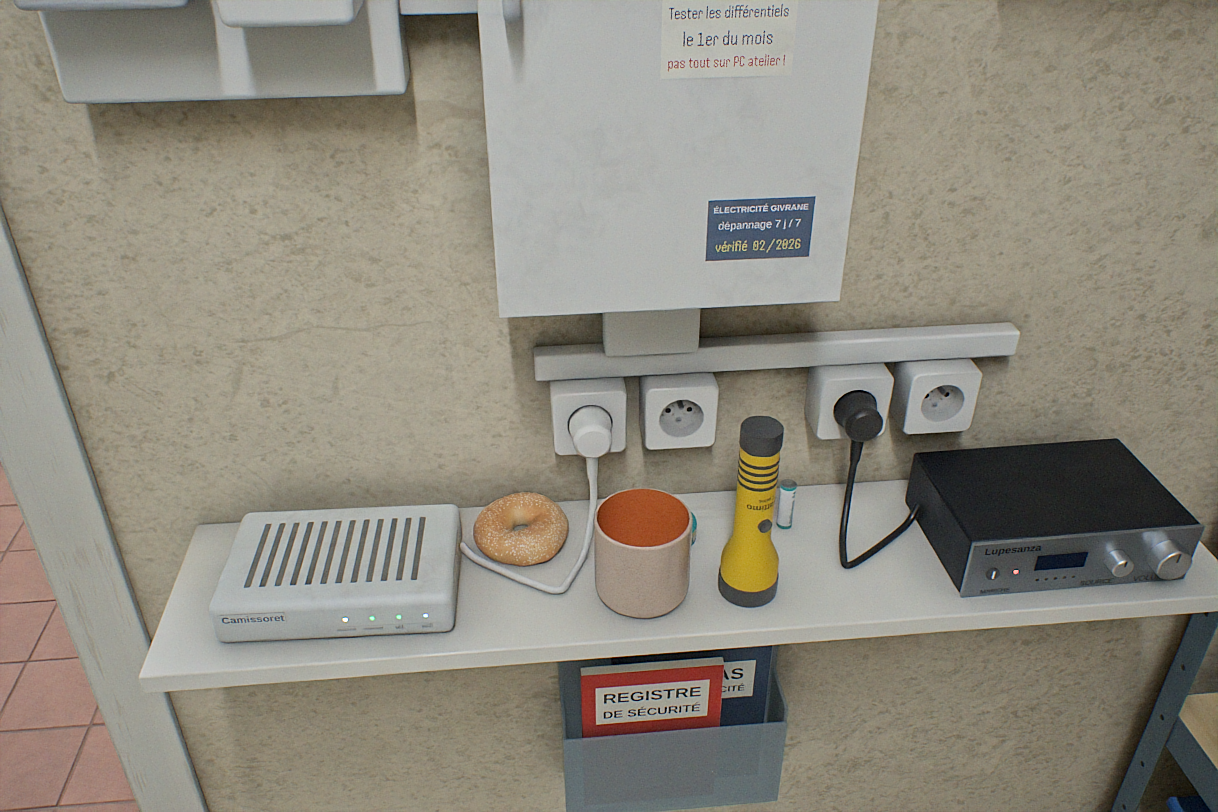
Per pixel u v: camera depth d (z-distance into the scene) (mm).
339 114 757
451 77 751
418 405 899
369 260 821
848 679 1148
